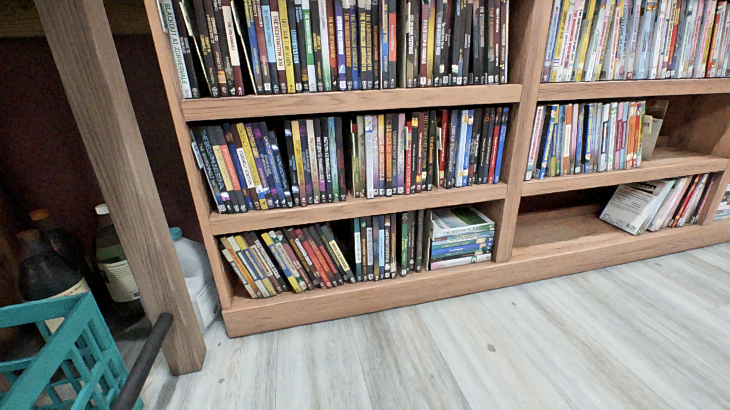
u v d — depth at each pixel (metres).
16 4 0.650
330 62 0.614
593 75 0.747
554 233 1.030
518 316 0.810
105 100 0.461
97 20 0.443
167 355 0.650
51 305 0.490
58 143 0.794
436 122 0.751
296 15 0.570
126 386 0.464
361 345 0.741
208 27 0.545
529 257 0.906
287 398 0.623
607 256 0.969
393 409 0.597
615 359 0.679
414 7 0.614
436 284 0.851
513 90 0.701
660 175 0.906
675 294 0.862
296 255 0.766
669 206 0.990
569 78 0.740
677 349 0.694
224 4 0.534
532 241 0.987
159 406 0.612
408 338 0.756
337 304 0.800
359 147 0.695
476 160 0.780
